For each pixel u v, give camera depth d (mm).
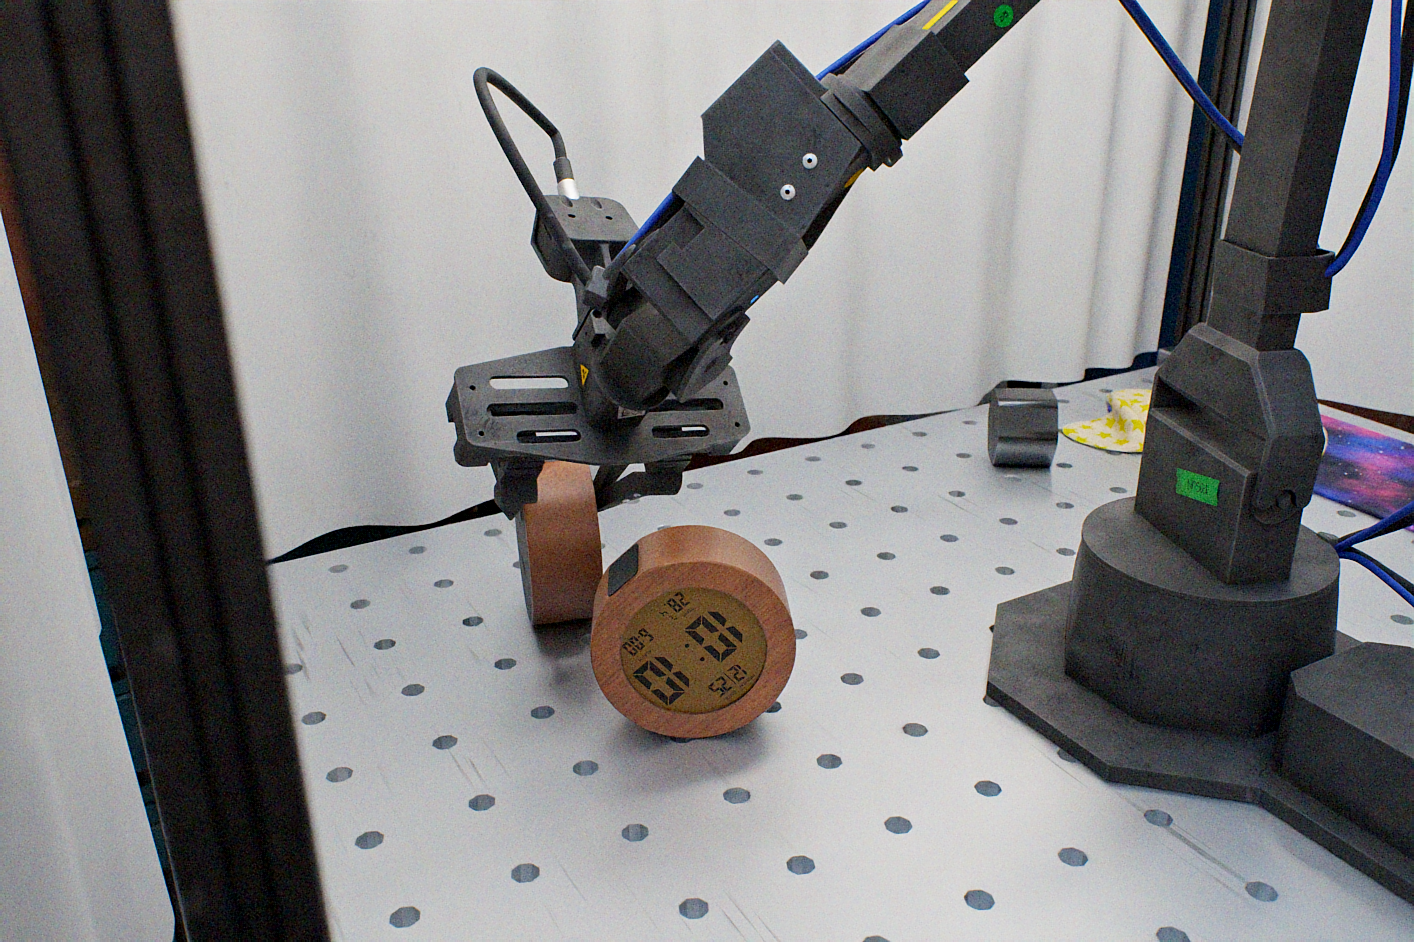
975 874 517
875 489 891
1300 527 636
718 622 585
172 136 138
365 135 739
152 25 133
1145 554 609
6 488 336
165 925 478
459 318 816
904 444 973
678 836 541
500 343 853
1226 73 1042
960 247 991
